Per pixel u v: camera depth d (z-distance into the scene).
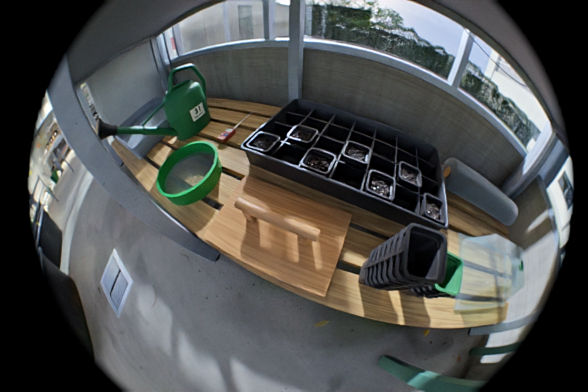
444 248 0.149
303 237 0.283
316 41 0.480
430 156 0.472
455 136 0.480
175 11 0.273
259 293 0.427
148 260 0.429
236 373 0.248
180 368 0.202
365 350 0.310
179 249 0.480
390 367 0.210
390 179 0.360
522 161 0.258
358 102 0.614
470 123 0.398
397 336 0.325
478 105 0.330
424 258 0.178
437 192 0.371
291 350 0.321
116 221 0.493
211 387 0.184
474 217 0.363
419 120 0.534
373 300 0.260
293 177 0.408
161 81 0.787
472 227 0.341
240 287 0.432
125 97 0.595
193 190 0.344
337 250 0.311
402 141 0.500
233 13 3.977
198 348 0.280
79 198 0.512
